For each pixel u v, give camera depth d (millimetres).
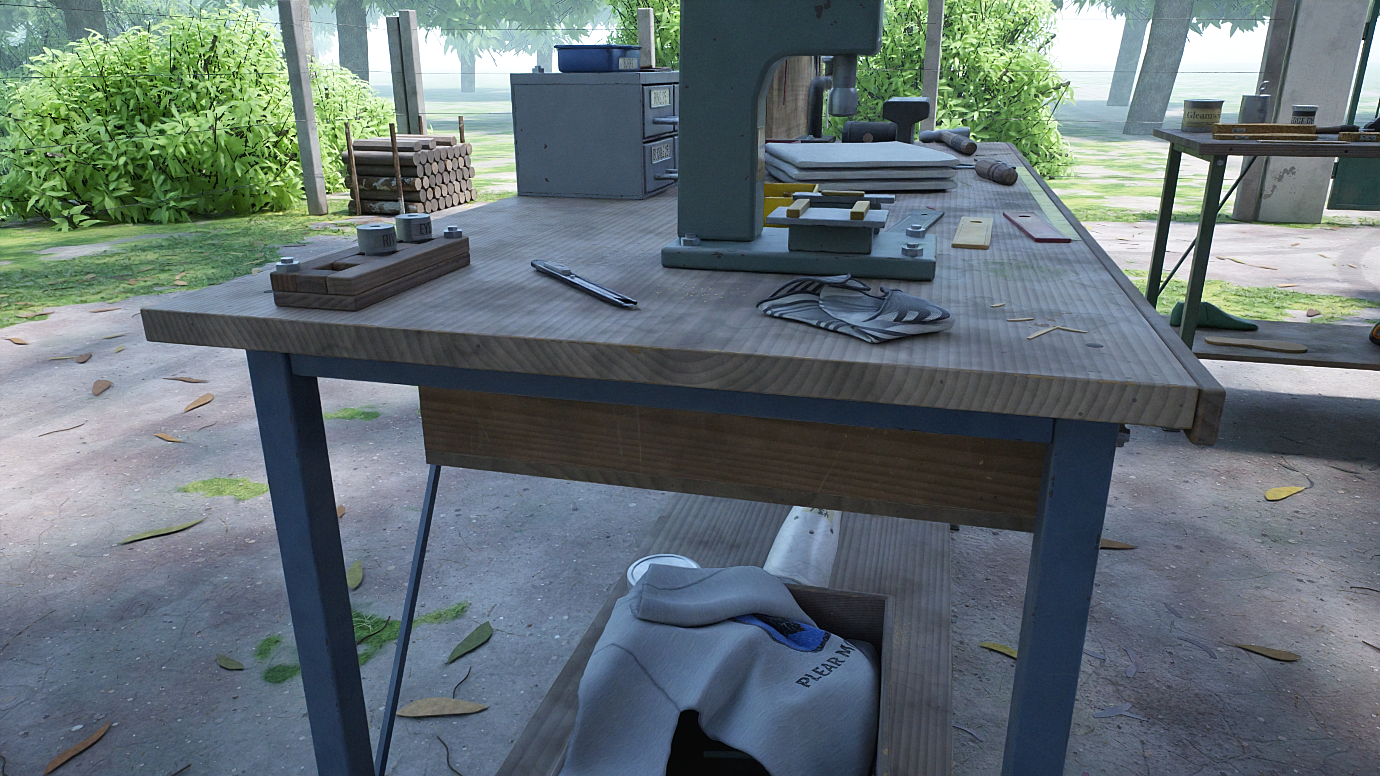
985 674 1525
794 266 656
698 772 967
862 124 1535
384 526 2028
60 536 1989
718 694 960
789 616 1069
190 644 1614
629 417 656
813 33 634
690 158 685
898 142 1274
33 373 3056
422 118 6957
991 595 1752
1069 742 1371
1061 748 555
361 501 2146
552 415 672
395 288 602
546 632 1644
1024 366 456
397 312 562
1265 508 2092
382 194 6294
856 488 628
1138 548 1920
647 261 707
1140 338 502
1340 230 5590
